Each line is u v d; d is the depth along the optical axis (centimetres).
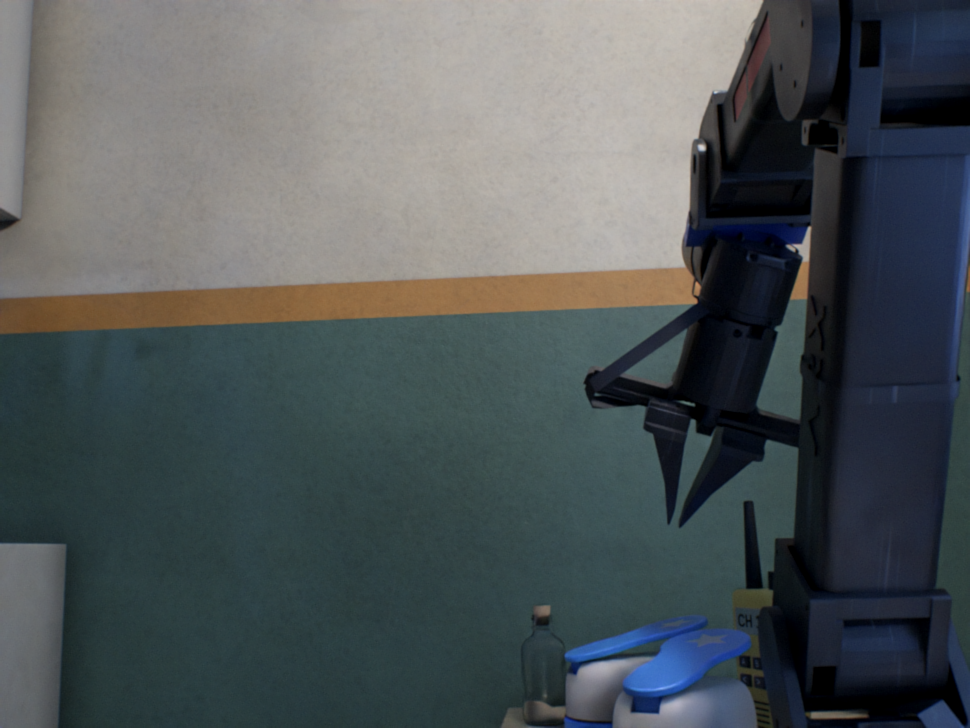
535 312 108.1
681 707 62.9
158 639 105.0
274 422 108.1
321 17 115.9
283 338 109.6
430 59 114.1
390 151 112.5
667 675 65.2
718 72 111.4
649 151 110.4
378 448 106.8
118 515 107.5
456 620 103.2
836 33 36.5
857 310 39.9
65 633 105.7
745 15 112.4
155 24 117.2
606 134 111.1
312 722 102.5
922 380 40.7
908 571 43.2
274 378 108.9
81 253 113.0
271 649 104.0
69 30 117.9
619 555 103.2
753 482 103.5
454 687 102.1
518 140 111.7
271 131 113.9
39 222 114.0
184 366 109.8
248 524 106.4
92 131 115.5
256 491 106.9
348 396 108.0
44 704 101.7
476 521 104.8
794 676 44.3
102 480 108.3
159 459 108.2
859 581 43.4
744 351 65.3
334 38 115.4
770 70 49.2
